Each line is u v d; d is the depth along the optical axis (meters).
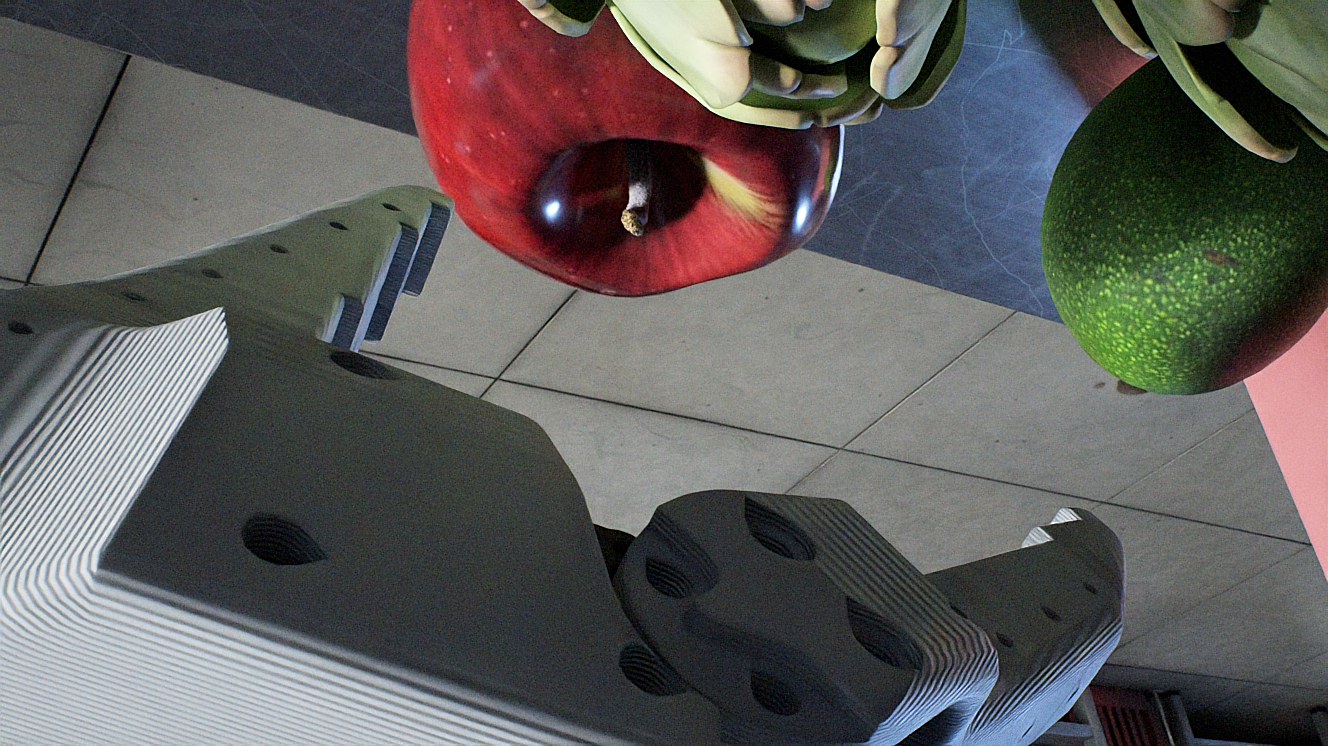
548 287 1.864
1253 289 0.298
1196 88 0.215
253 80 0.320
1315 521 0.380
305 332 0.121
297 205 1.665
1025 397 2.283
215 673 0.073
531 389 2.057
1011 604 0.133
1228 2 0.191
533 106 0.227
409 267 0.157
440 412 0.095
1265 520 2.824
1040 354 2.180
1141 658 3.391
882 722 0.086
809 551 0.100
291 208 1.668
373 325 0.155
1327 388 0.385
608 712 0.077
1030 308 0.443
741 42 0.143
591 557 0.088
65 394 0.092
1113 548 0.155
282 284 0.127
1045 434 2.395
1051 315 0.448
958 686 0.097
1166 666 3.465
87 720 0.074
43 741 0.075
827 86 0.153
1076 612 0.137
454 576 0.081
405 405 0.093
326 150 1.598
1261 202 0.296
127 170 1.578
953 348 2.131
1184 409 2.393
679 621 0.089
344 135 1.582
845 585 0.097
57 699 0.074
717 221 0.256
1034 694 0.124
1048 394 2.285
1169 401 2.363
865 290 1.973
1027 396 2.281
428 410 0.094
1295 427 0.390
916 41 0.148
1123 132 0.314
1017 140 0.375
